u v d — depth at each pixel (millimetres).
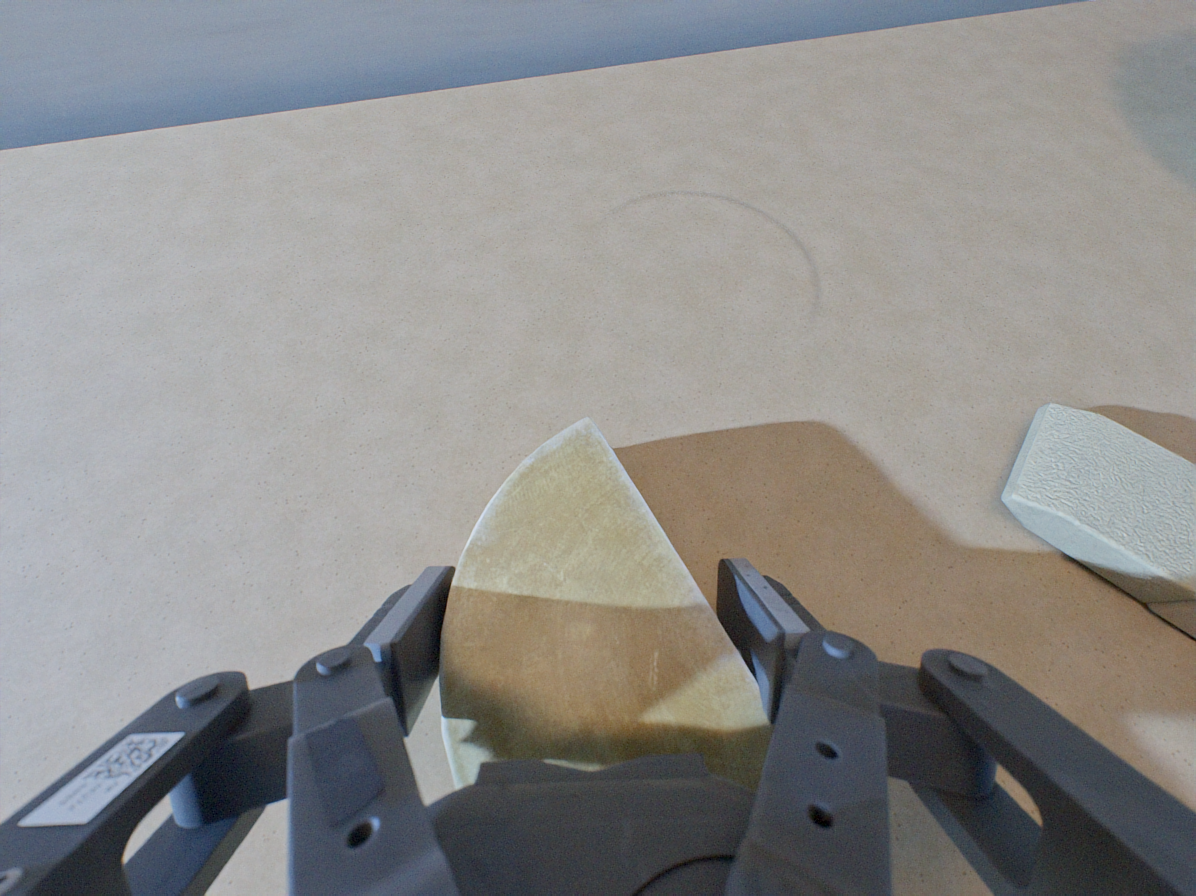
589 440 120
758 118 240
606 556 105
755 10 275
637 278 185
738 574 107
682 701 92
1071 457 136
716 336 173
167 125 237
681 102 245
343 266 184
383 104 236
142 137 218
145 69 216
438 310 175
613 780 54
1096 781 51
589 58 270
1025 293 187
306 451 147
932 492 146
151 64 215
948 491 146
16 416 149
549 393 159
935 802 69
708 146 227
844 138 234
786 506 143
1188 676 124
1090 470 133
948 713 66
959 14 317
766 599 95
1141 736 117
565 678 94
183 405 153
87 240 186
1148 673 124
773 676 85
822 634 80
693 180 215
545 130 230
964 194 216
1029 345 175
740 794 51
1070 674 123
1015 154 232
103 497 138
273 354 163
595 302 179
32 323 167
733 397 160
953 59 274
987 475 149
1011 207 212
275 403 154
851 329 176
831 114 244
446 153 219
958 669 69
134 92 222
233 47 219
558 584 103
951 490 147
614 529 108
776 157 225
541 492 113
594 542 107
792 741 51
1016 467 141
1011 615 130
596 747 88
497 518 111
